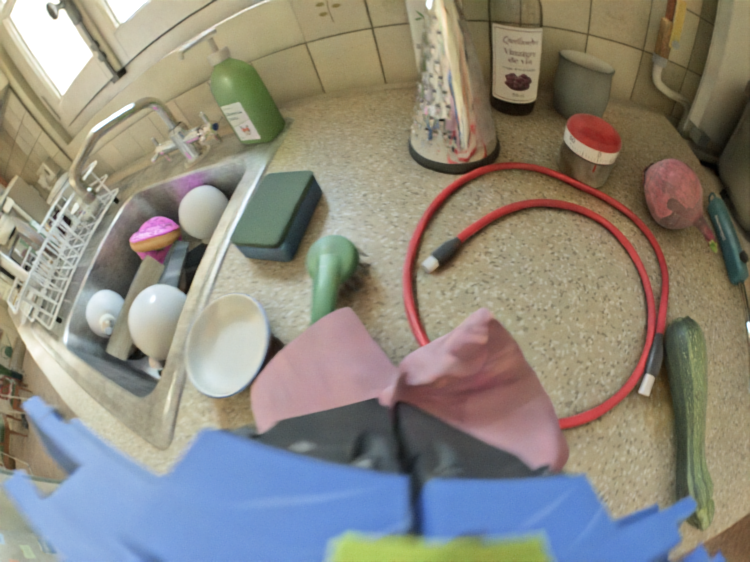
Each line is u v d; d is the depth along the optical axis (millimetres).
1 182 518
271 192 275
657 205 174
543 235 223
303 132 381
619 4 158
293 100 440
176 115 459
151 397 229
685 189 141
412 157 296
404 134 325
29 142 421
